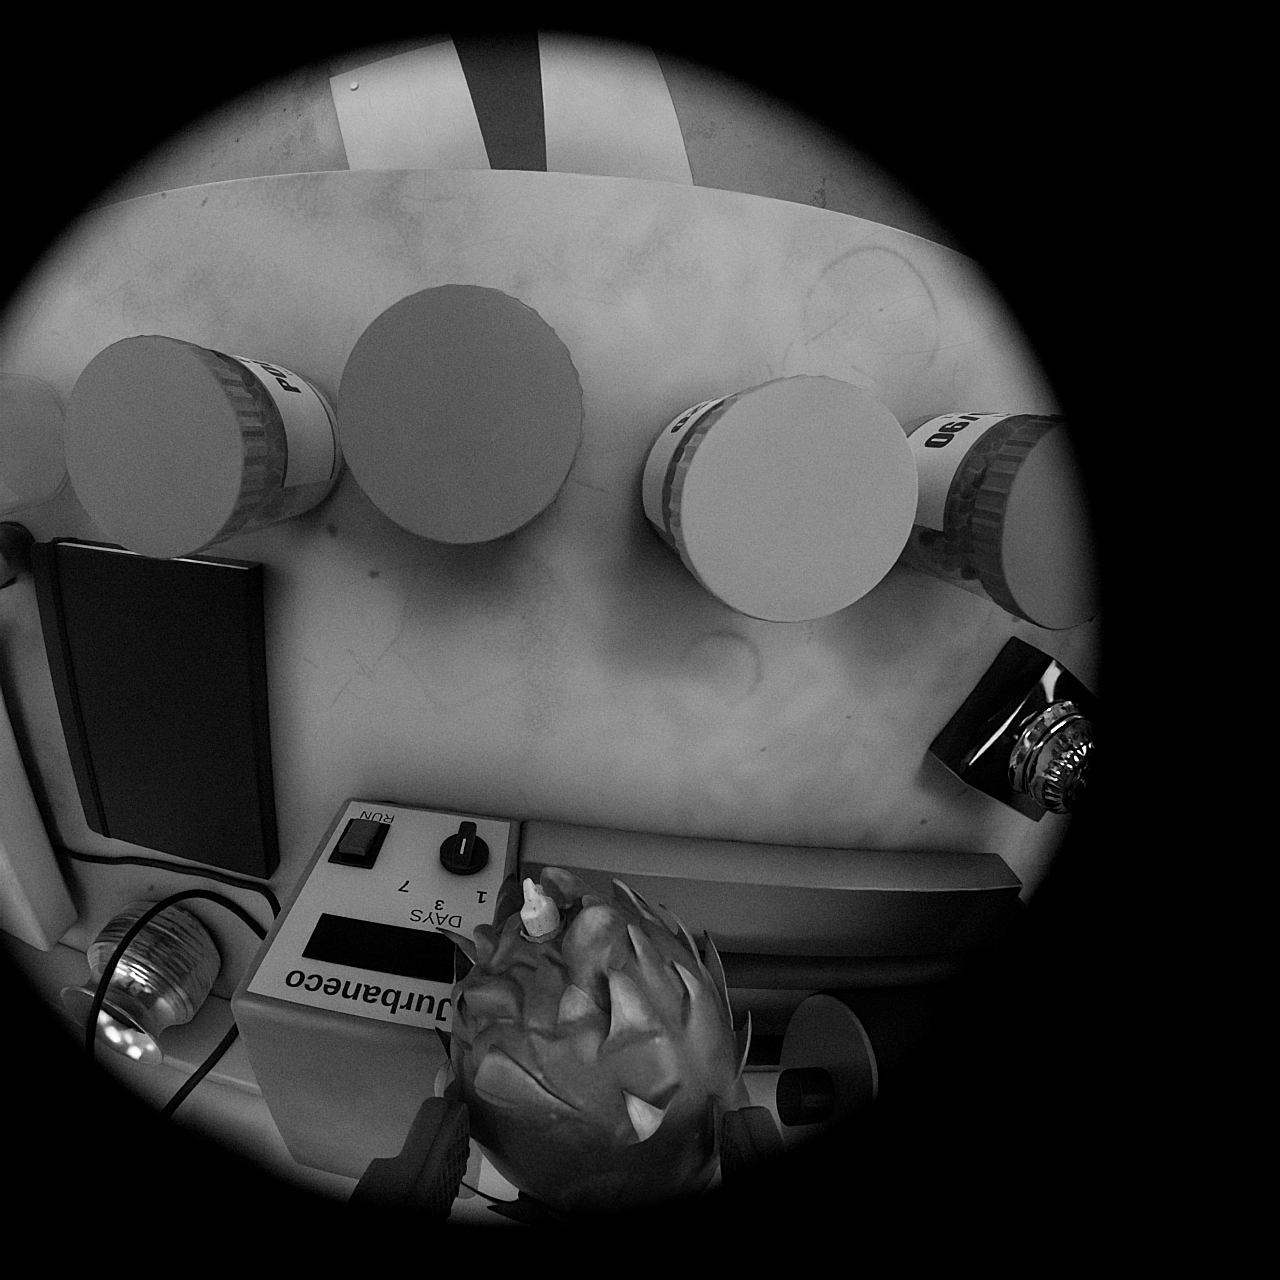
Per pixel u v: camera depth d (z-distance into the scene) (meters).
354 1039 0.182
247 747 0.301
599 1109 0.104
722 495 0.157
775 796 0.300
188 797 0.320
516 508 0.164
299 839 0.345
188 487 0.172
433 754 0.311
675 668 0.279
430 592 0.277
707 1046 0.116
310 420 0.216
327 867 0.257
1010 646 0.251
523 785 0.313
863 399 0.143
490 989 0.120
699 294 0.218
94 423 0.167
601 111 0.856
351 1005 0.191
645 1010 0.112
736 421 0.149
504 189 0.211
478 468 0.161
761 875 0.274
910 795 0.292
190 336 0.243
